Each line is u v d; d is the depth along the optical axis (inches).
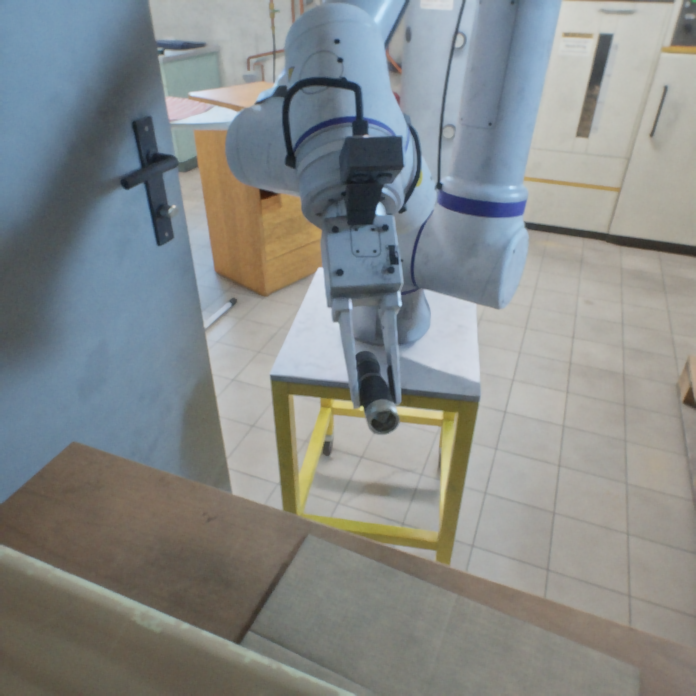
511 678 16.96
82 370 34.21
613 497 65.66
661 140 110.35
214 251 109.93
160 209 37.18
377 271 18.26
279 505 64.28
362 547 20.96
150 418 41.70
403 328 45.24
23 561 2.65
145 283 37.94
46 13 27.00
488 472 68.75
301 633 18.05
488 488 66.64
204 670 2.23
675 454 71.56
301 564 20.13
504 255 37.64
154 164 32.96
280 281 105.99
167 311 40.86
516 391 81.93
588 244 125.76
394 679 16.91
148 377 40.43
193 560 20.44
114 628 2.37
